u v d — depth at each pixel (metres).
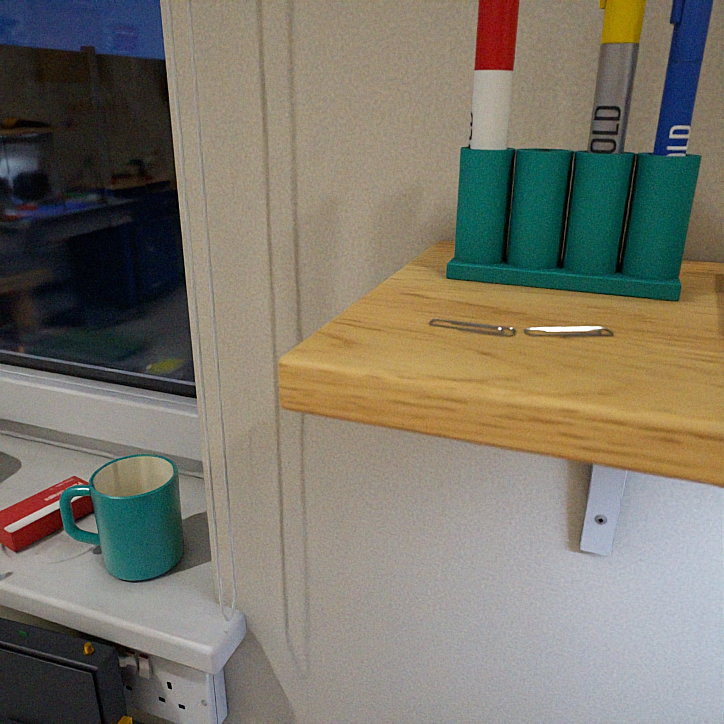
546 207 0.296
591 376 0.208
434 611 0.516
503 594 0.488
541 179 0.292
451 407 0.204
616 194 0.286
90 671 0.567
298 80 0.408
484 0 0.281
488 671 0.518
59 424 0.813
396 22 0.377
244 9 0.405
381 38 0.383
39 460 0.831
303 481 0.516
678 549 0.429
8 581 0.623
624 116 0.279
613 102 0.277
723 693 0.453
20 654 0.580
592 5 0.342
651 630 0.456
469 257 0.316
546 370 0.212
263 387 0.498
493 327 0.249
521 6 0.353
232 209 0.455
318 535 0.530
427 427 0.209
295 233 0.445
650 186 0.280
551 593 0.473
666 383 0.203
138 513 0.594
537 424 0.196
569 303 0.283
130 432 0.776
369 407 0.214
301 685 0.598
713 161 0.347
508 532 0.468
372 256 0.432
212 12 0.412
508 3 0.278
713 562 0.424
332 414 0.220
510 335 0.242
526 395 0.195
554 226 0.301
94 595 0.607
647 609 0.451
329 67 0.399
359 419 0.217
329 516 0.519
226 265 0.472
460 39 0.369
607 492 0.415
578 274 0.298
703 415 0.183
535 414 0.195
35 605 0.610
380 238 0.425
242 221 0.456
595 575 0.456
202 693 0.606
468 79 0.375
